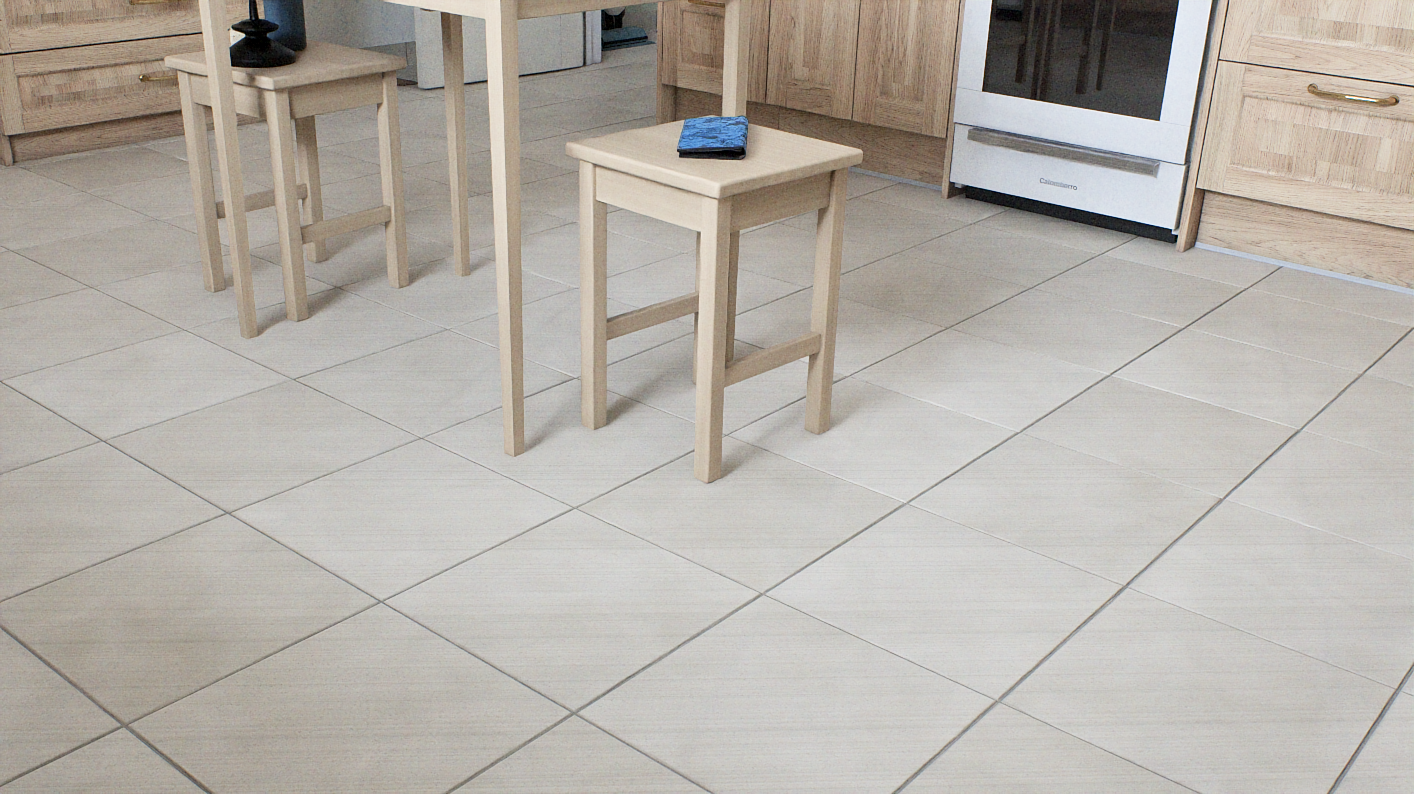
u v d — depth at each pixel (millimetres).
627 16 5758
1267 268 3048
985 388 2366
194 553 1778
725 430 2176
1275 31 2879
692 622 1665
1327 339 2643
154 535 1817
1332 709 1543
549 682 1544
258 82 2375
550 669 1567
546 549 1815
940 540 1871
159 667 1547
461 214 2773
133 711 1473
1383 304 2845
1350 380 2452
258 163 3618
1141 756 1456
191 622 1632
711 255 1866
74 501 1896
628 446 2111
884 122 3552
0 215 3118
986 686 1563
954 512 1947
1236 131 2986
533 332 2545
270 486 1955
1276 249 3066
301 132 2766
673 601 1707
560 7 1883
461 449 2084
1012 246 3141
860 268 2957
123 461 2011
